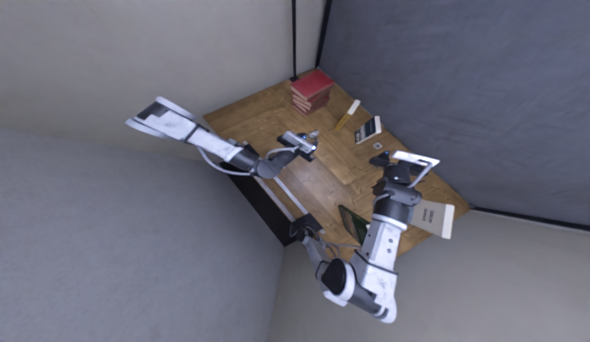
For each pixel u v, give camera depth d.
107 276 0.370
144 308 0.382
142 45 0.387
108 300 0.344
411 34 0.380
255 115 0.698
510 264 0.450
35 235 0.328
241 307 0.600
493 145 0.413
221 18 0.413
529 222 0.534
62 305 0.295
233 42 0.488
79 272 0.340
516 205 0.480
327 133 0.683
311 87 0.536
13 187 0.351
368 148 0.669
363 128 0.593
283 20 0.498
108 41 0.351
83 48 0.343
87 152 0.547
